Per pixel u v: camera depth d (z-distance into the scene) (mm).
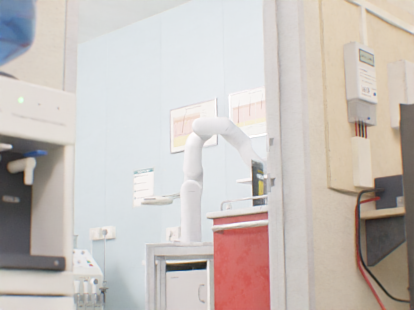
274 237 2779
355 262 2903
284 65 2854
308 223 2702
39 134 1479
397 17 3414
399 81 3219
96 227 5899
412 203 1925
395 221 2876
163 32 5676
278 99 2837
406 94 3188
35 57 1955
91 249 5822
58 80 1999
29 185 1587
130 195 5680
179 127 5415
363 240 2966
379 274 3018
